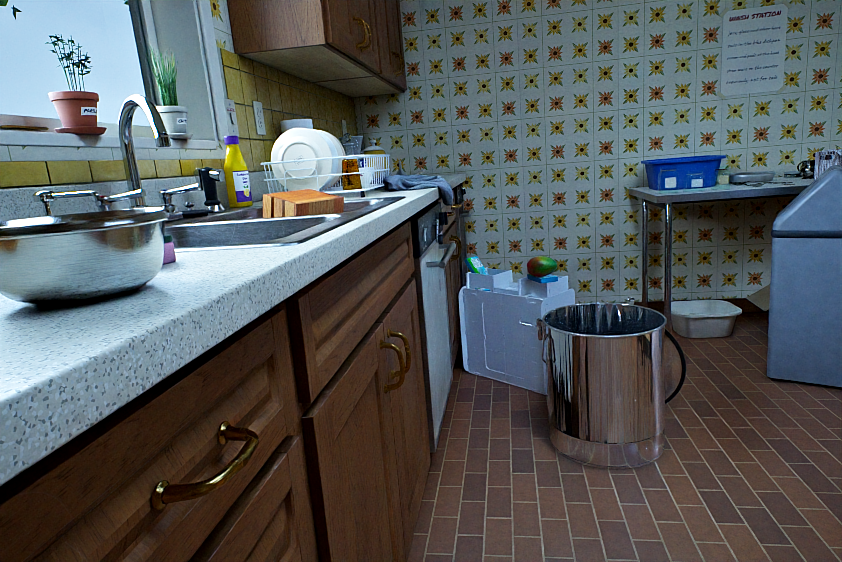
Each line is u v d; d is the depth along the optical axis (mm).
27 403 275
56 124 1282
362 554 945
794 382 2303
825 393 2190
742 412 2087
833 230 2106
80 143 1171
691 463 1786
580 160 3191
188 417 465
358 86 2844
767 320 3079
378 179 1846
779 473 1703
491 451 1947
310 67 2213
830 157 2575
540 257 2289
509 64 3138
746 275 3198
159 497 418
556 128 3174
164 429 434
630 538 1470
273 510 615
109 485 374
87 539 360
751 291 3212
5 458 262
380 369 1127
